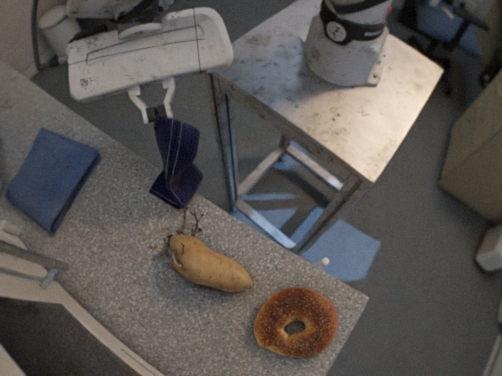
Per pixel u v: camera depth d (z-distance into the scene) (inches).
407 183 56.42
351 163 18.52
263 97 20.53
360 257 50.76
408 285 48.41
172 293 14.99
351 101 20.51
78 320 12.01
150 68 12.30
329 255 51.02
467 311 45.56
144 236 16.19
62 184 16.87
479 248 50.51
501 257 41.85
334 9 16.01
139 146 59.69
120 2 10.99
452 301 46.63
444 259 50.01
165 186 17.14
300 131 19.76
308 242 37.03
